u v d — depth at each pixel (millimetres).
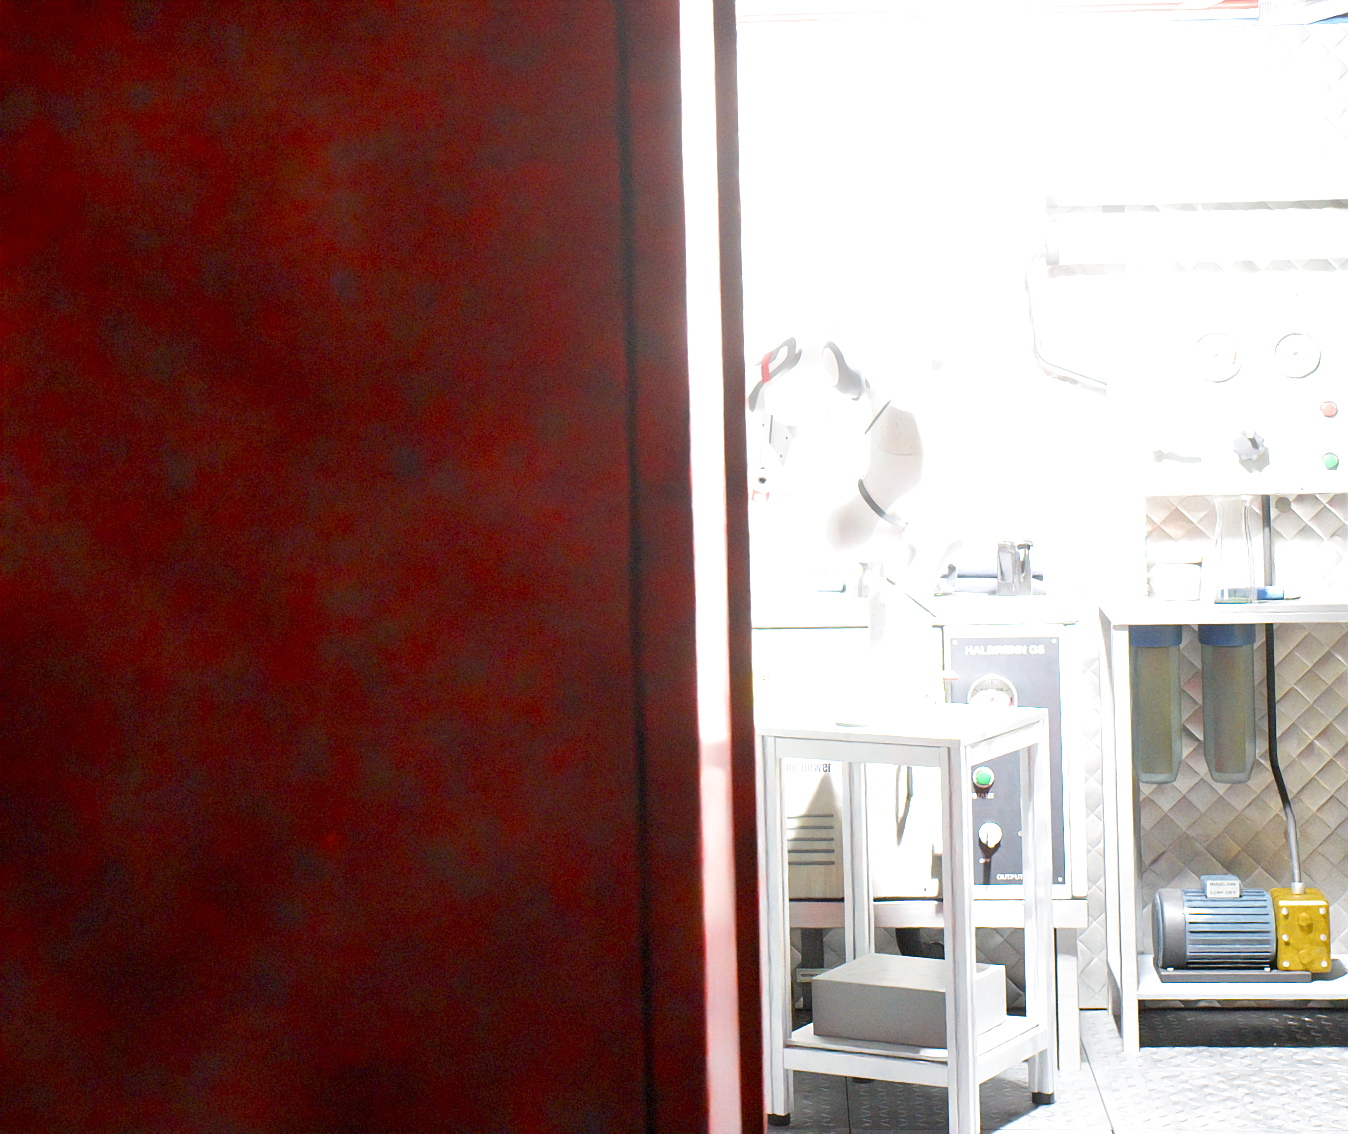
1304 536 7447
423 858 1098
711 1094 1107
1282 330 7335
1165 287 7479
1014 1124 6606
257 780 1103
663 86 1093
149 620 1107
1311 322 7329
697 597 1094
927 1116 6677
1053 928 6762
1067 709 6981
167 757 1106
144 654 1107
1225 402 7347
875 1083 6929
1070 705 6975
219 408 1105
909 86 7535
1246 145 7462
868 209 7543
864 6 7545
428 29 1099
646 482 1093
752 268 7568
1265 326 7339
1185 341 7355
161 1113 1106
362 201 1101
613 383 1093
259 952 1103
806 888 7024
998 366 7514
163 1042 1106
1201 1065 7007
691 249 1126
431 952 1098
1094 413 7493
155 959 1107
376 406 1100
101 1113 1108
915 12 7513
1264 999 7100
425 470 1098
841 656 7019
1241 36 7464
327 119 1102
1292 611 7087
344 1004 1100
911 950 7317
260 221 1104
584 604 1093
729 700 1619
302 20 1103
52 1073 1110
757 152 7567
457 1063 1097
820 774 7022
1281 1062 7015
